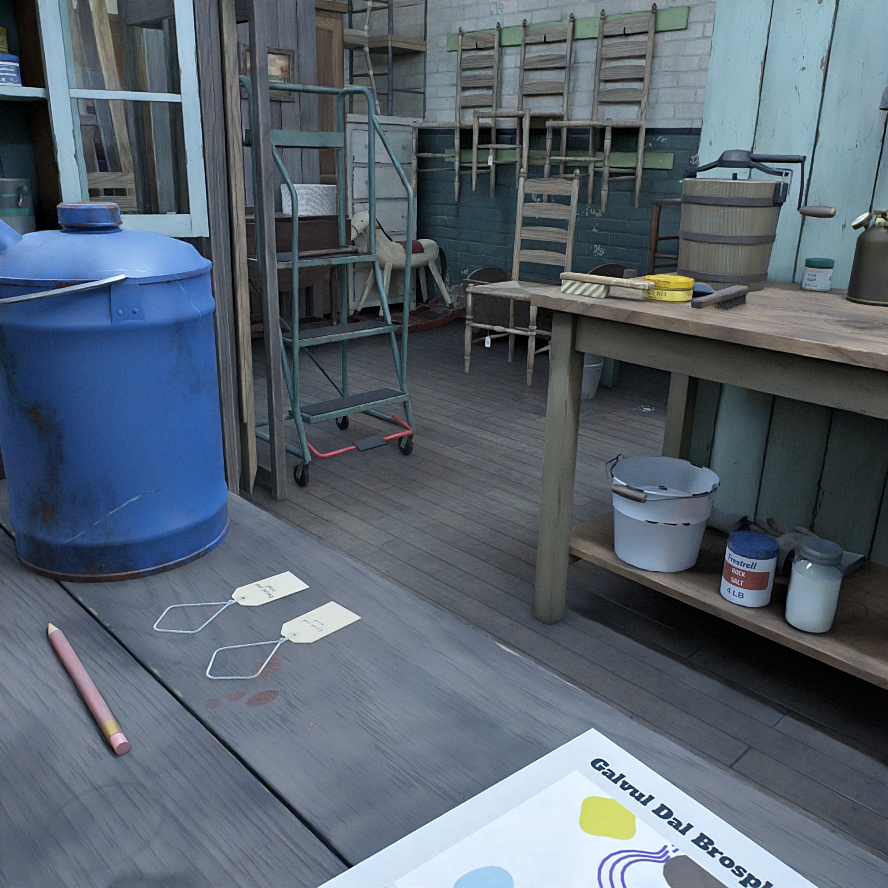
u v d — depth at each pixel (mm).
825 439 2046
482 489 2799
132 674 491
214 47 2271
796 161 1742
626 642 1935
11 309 533
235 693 475
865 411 1371
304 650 519
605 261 4777
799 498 2128
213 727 448
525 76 4906
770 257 2044
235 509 719
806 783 1509
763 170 1786
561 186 4119
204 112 2172
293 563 628
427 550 2360
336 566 625
